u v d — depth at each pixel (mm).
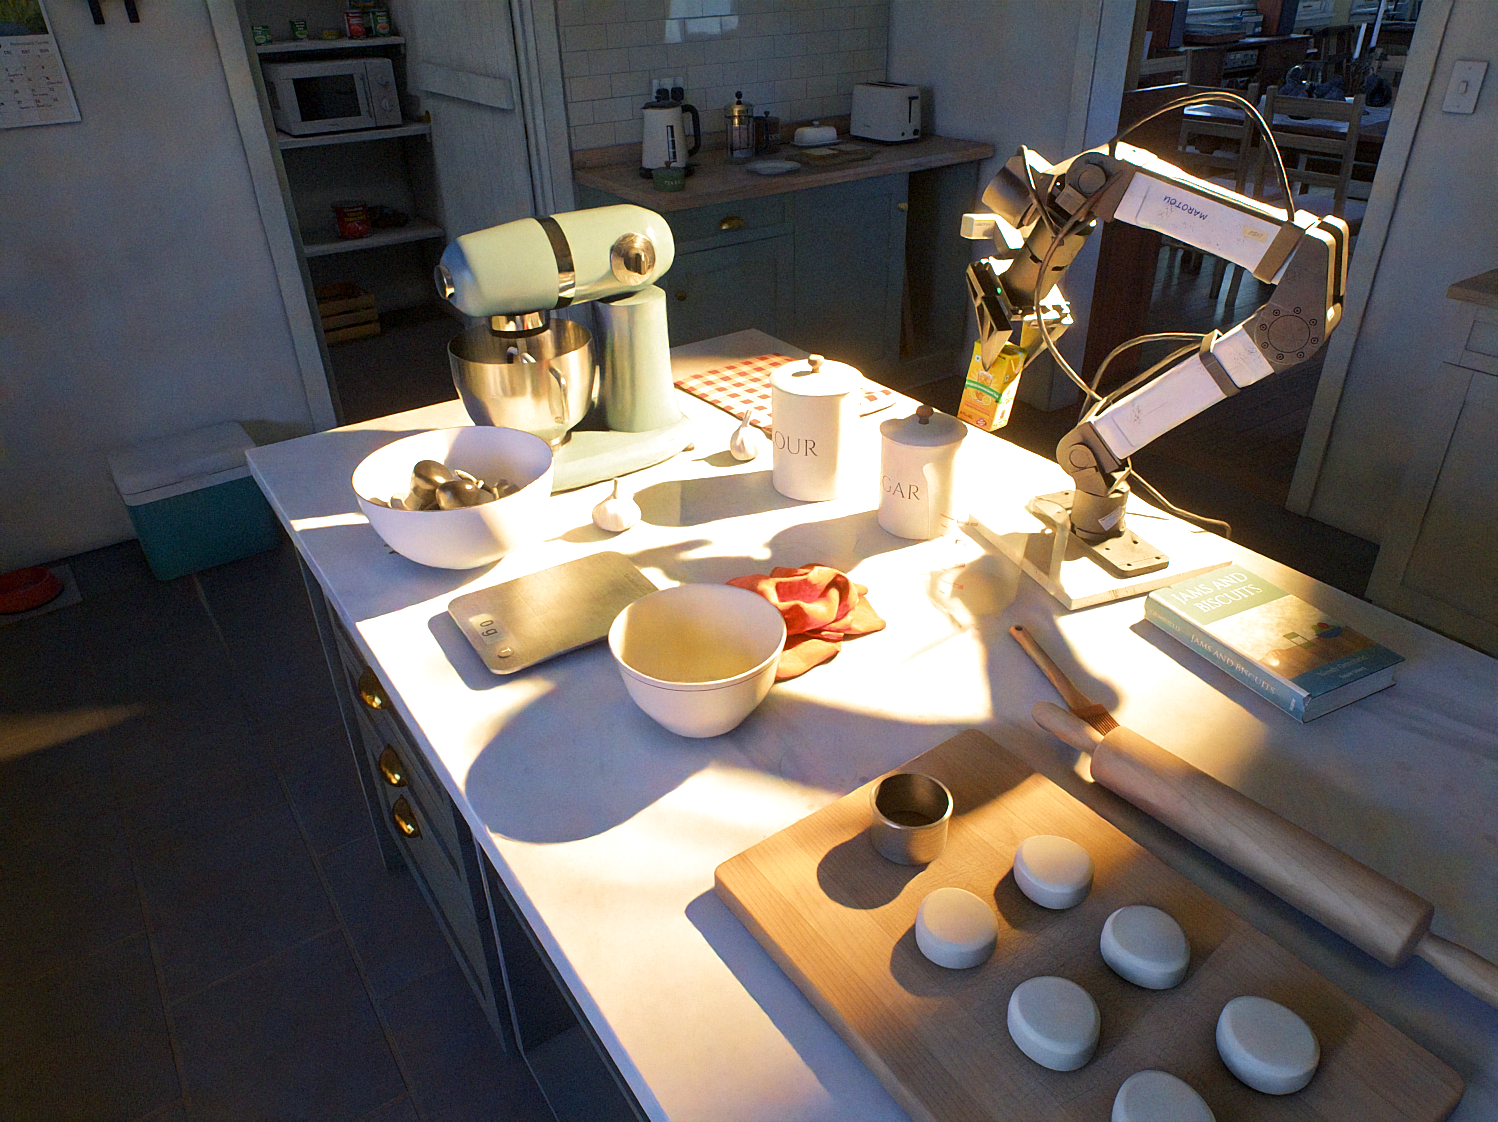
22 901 2027
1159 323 4824
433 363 4590
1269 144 982
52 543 3147
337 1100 1661
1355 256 2859
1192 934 774
